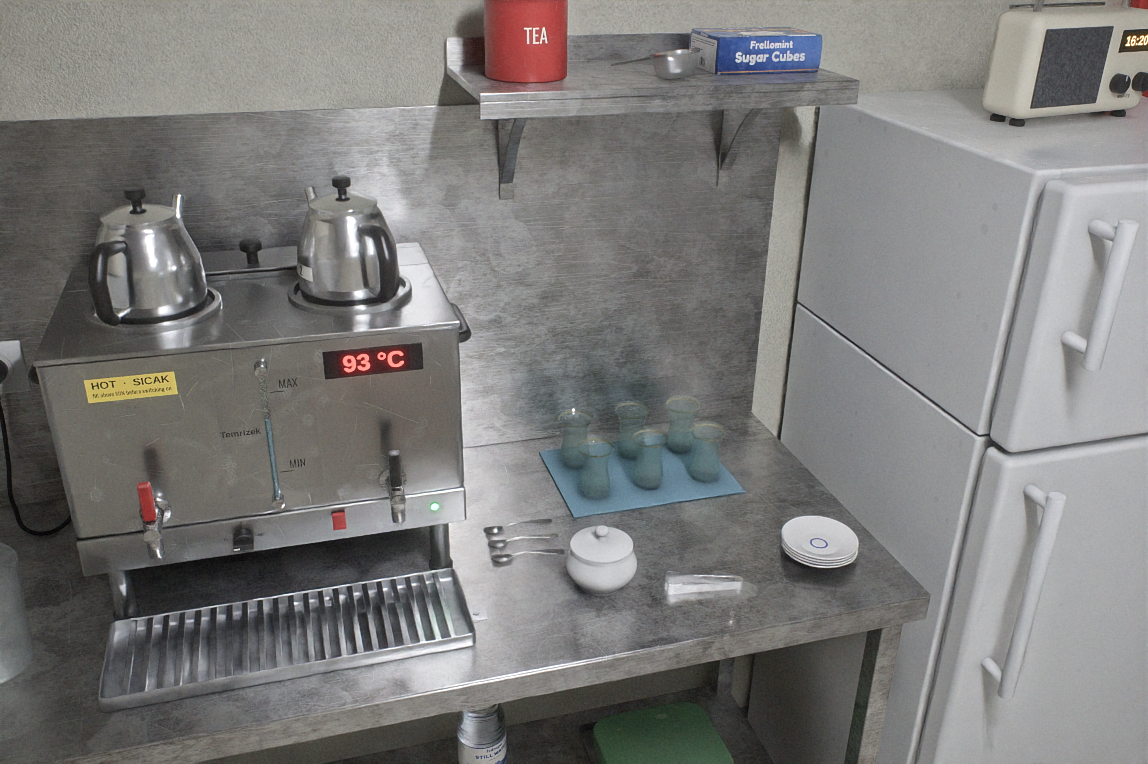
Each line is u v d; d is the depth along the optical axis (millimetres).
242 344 1242
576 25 1575
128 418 1241
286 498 1348
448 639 1330
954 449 1467
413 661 1321
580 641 1362
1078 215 1216
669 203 1739
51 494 1644
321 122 1520
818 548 1532
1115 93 1527
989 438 1420
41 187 1448
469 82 1403
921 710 1632
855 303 1677
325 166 1548
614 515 1639
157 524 1251
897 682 1684
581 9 1567
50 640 1346
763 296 1873
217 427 1278
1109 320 1221
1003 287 1329
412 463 1380
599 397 1864
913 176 1488
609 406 1878
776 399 1993
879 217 1583
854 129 1623
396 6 1489
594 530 1467
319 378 1290
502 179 1624
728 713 2149
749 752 2053
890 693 1708
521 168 1638
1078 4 1520
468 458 1795
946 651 1541
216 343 1235
